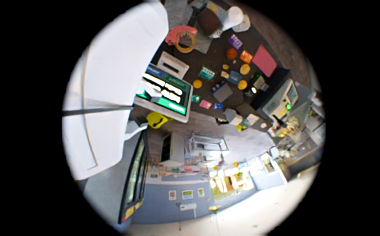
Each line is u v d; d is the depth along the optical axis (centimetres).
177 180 414.4
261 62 38.8
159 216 252.2
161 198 318.1
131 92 5.3
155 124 134.4
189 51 33.1
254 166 595.4
